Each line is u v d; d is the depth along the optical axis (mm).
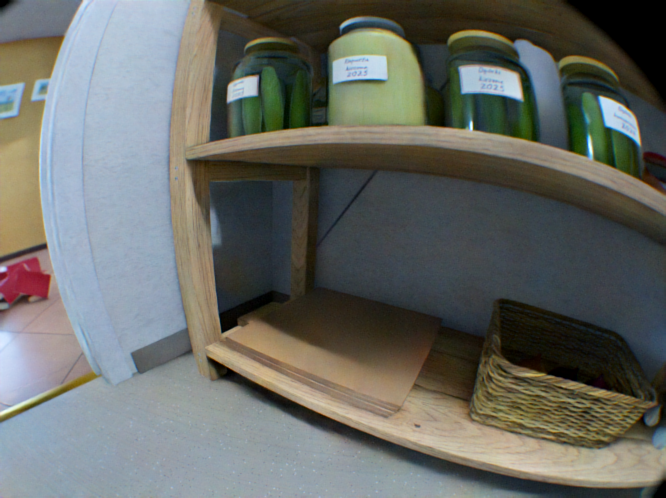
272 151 291
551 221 347
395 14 222
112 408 415
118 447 332
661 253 161
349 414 336
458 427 290
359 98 213
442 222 492
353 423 330
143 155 404
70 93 230
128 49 257
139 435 367
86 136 304
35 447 268
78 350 572
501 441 247
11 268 803
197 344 494
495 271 457
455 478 281
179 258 424
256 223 699
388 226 566
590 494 117
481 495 235
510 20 110
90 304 404
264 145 257
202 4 195
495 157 150
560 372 276
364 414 335
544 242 371
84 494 221
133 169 401
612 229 253
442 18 193
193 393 486
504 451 230
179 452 348
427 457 334
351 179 572
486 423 277
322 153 300
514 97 124
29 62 743
